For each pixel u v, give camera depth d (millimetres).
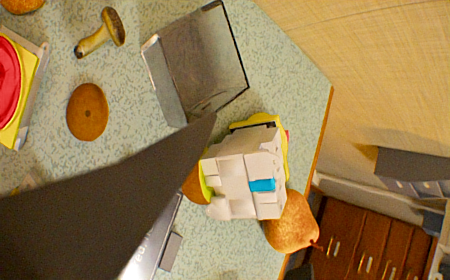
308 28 376
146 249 312
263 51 395
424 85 318
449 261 1229
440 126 369
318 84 455
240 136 324
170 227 326
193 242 360
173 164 53
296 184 443
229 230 386
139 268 309
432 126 386
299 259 1759
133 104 312
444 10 200
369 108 475
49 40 257
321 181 1393
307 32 386
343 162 881
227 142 323
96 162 294
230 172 299
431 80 299
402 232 1180
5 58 175
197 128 65
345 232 1490
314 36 385
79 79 279
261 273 420
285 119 423
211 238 372
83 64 280
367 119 518
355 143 671
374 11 273
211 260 375
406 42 278
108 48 293
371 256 1293
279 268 439
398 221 1227
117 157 306
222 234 381
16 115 182
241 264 400
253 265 411
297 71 430
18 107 177
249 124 343
